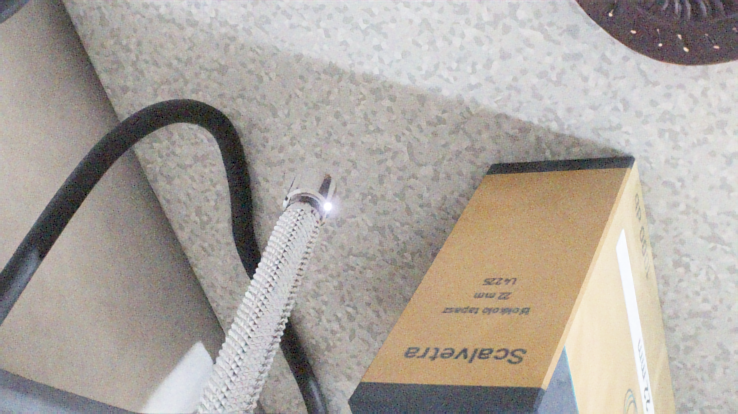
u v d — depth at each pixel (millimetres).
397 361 228
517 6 270
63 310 325
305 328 357
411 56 289
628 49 265
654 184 281
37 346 314
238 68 313
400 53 290
